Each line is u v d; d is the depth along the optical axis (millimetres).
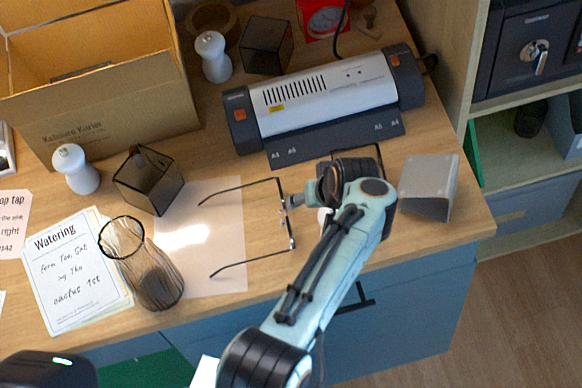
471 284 1971
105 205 1223
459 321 1925
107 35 1299
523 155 1651
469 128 1376
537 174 1624
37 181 1263
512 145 1667
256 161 1231
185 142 1267
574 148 1588
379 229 678
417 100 1213
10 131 1306
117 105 1160
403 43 1237
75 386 446
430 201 1147
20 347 1114
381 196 678
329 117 1198
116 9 1252
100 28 1280
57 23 1241
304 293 590
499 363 1858
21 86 1231
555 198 1820
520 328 1896
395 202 684
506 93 1305
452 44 1177
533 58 1197
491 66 1217
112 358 1235
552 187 1754
